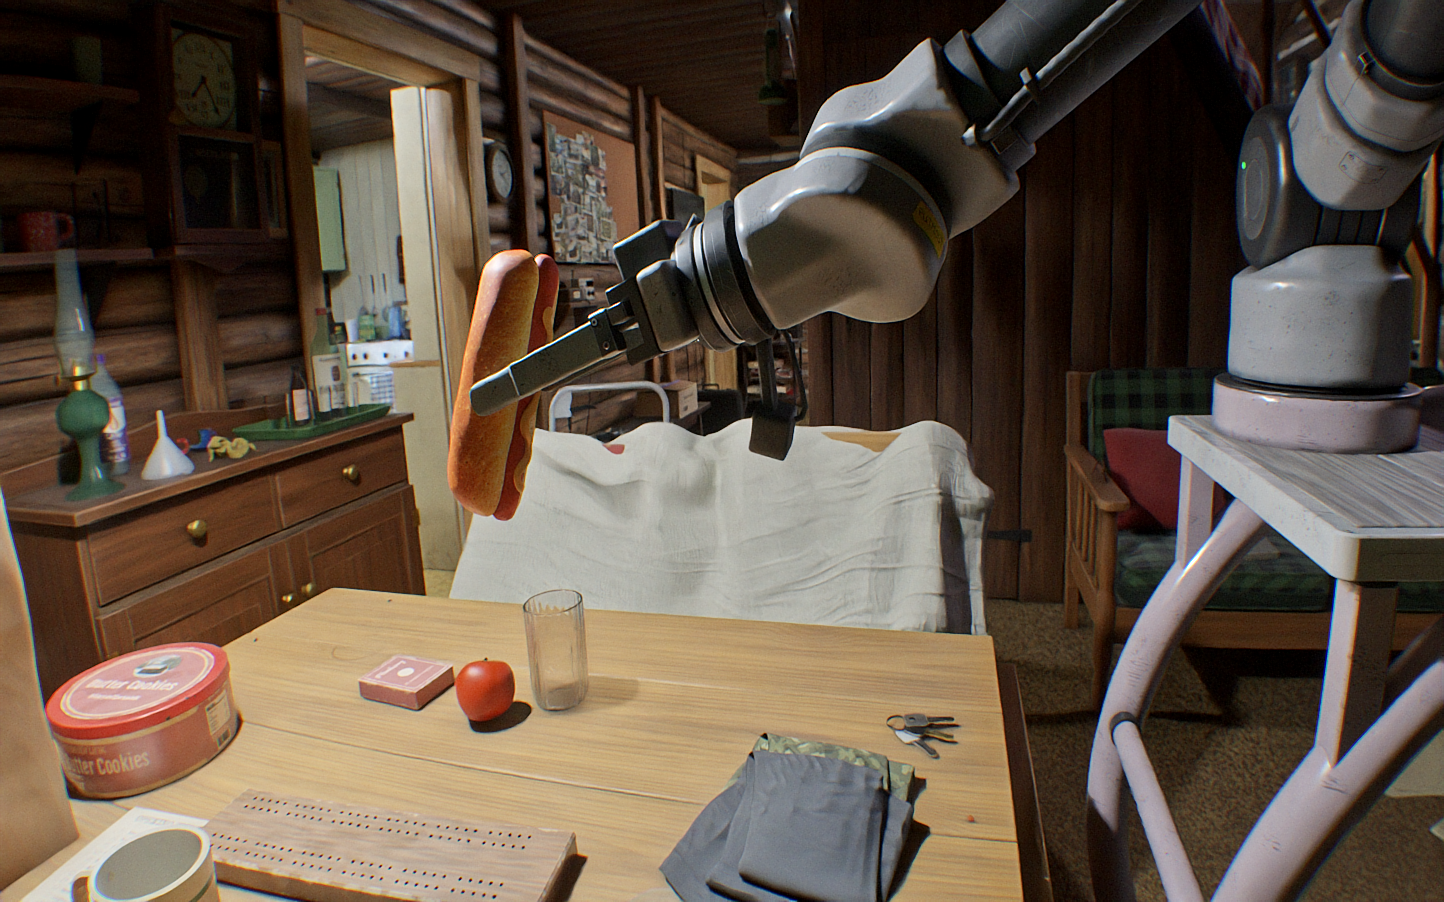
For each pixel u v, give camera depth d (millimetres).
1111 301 2720
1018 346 2835
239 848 576
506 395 441
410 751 754
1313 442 575
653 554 1449
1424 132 449
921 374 2949
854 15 2791
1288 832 443
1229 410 642
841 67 2838
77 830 603
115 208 1725
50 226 1435
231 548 1643
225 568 1610
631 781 696
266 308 2229
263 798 642
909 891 548
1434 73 416
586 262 4358
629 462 1473
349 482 2015
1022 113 331
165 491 1451
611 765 721
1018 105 320
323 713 828
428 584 3535
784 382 7769
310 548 1859
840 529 1367
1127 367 2740
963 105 333
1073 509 2698
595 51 4091
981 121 329
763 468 1390
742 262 396
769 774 634
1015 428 2887
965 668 860
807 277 383
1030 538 2936
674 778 697
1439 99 430
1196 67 2523
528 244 3568
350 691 877
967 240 2821
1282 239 588
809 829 576
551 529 1516
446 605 1120
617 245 429
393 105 3361
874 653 907
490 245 3376
